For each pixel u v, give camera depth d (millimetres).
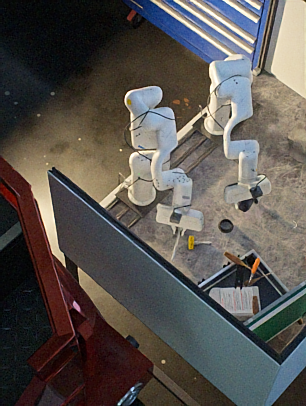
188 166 4163
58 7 5679
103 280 3780
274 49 4288
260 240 3977
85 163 5103
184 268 3901
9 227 2683
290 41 4160
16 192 2512
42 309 2884
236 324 3091
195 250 3946
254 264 3803
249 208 3730
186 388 4457
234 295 3762
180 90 5375
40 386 2476
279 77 4409
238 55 3750
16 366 2788
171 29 5285
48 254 2482
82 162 5106
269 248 3958
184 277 3169
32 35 5561
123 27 5609
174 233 3769
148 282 3391
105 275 3714
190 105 5321
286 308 3426
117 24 5620
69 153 5135
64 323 2441
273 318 3418
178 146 4197
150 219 4019
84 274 4756
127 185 4074
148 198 4017
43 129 5214
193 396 4438
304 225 4019
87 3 5701
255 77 4430
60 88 5363
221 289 3776
